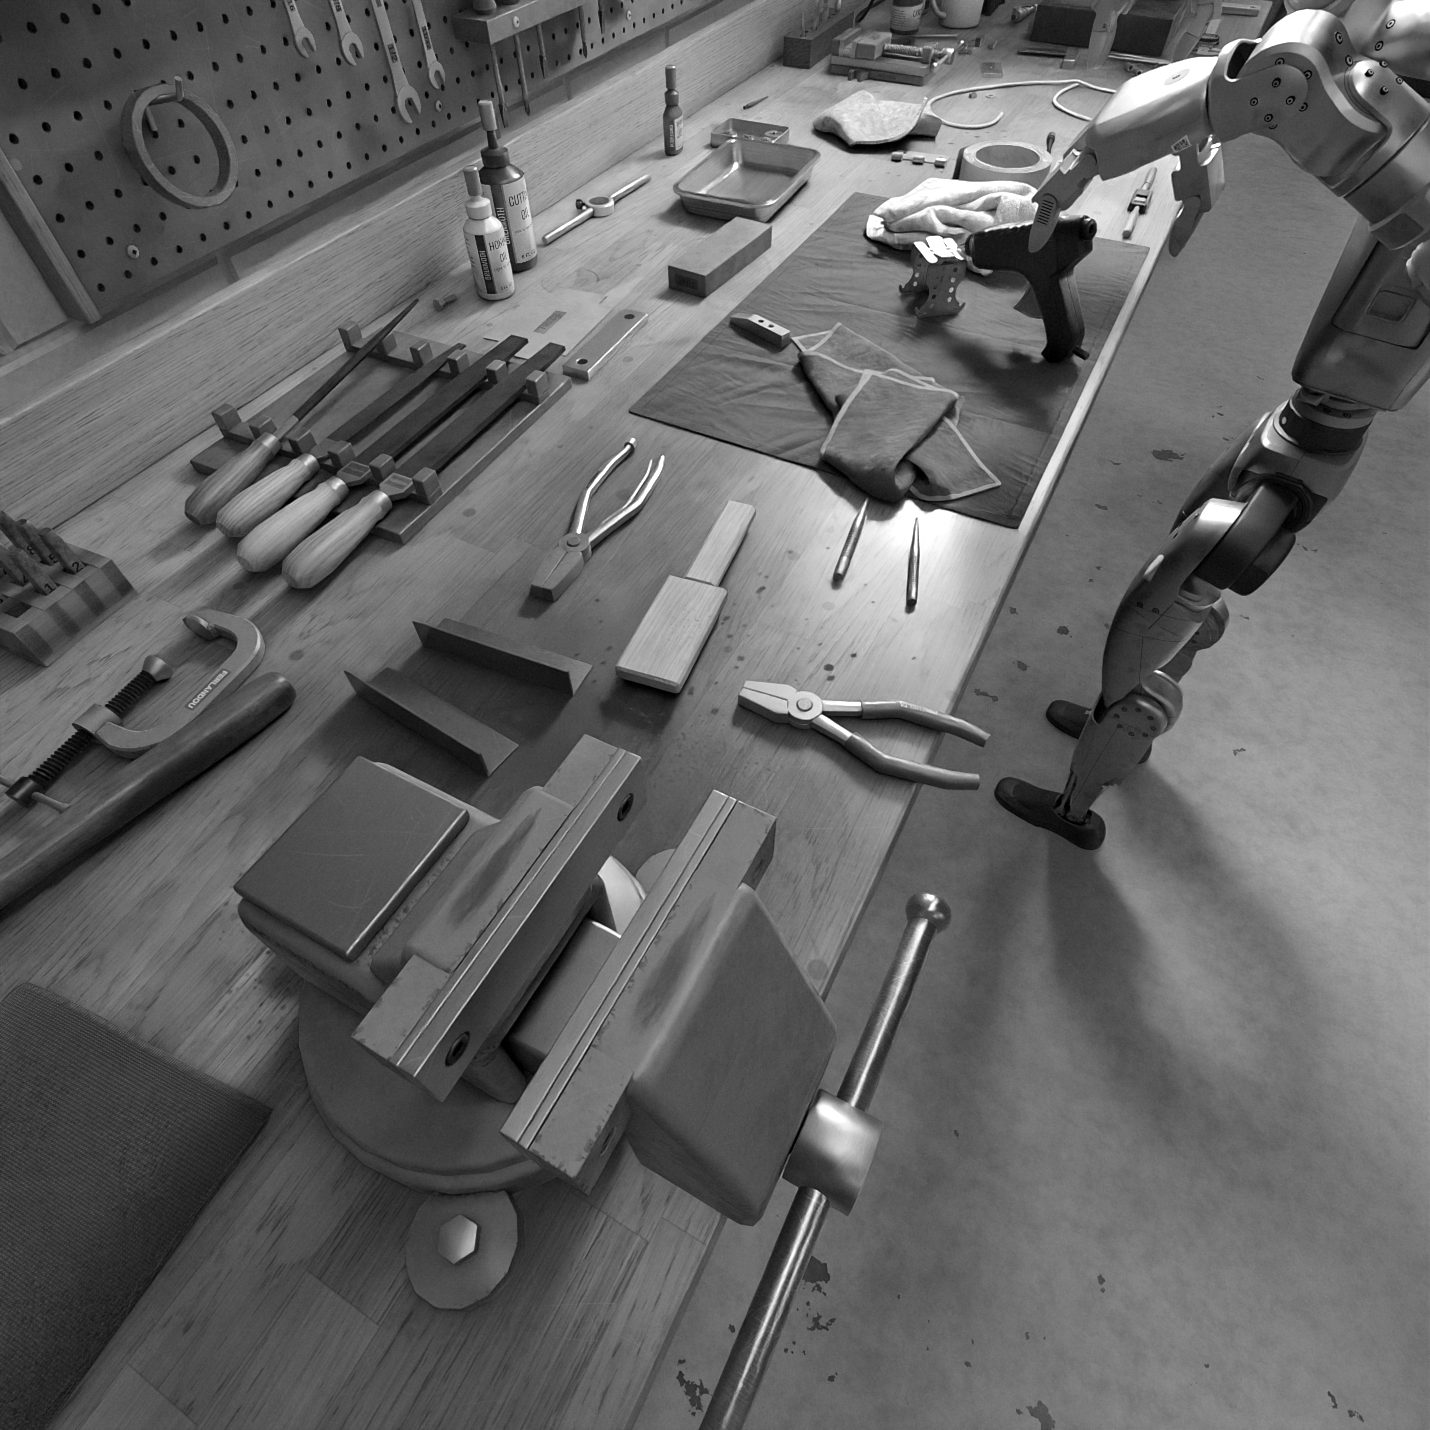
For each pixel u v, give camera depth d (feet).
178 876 1.633
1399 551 6.490
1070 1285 3.633
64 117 1.961
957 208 3.210
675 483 2.376
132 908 1.593
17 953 1.541
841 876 1.613
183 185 2.242
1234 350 8.340
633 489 2.362
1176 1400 3.391
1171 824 5.031
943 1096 4.111
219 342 2.507
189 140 2.215
